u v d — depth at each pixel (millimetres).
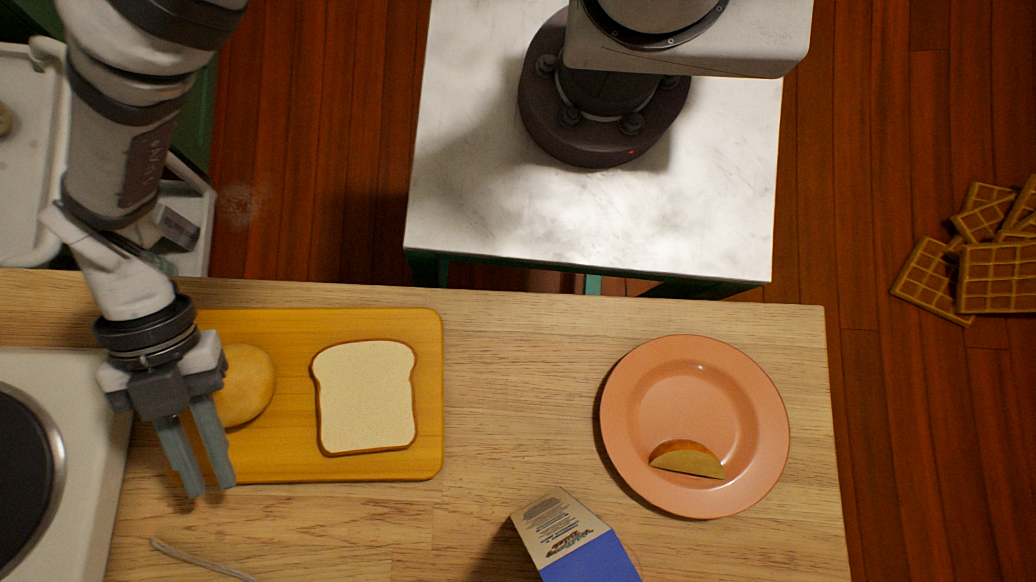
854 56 1682
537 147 679
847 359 1557
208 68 1565
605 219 665
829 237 1606
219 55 1703
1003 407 1539
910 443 1526
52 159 943
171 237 1371
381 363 630
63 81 896
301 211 1631
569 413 647
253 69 1697
